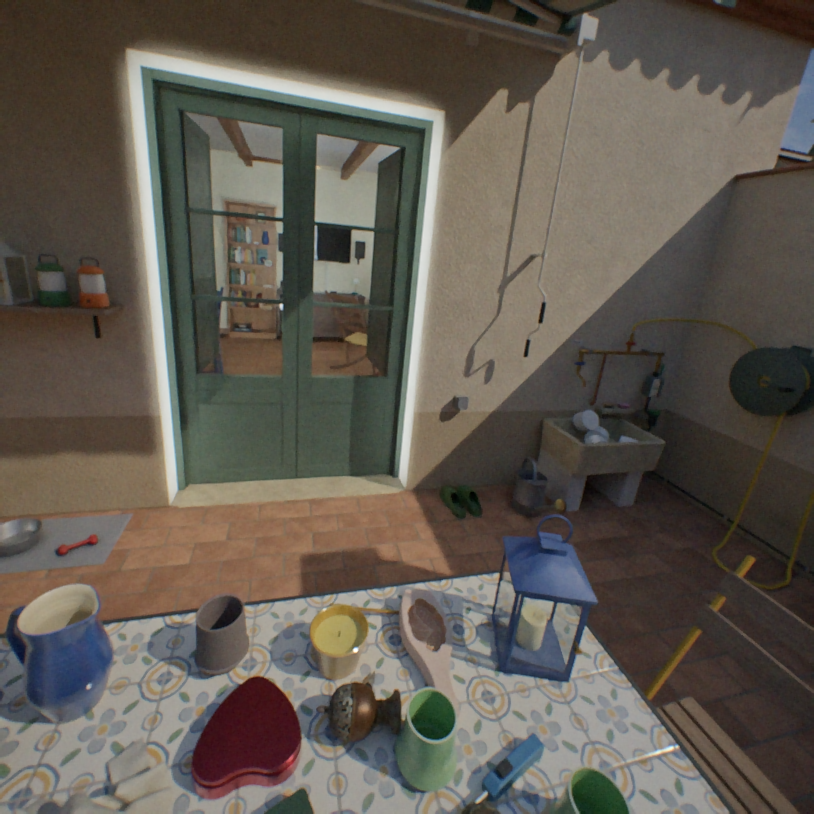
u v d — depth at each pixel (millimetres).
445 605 899
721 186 2557
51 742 599
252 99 1965
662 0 2121
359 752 621
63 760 580
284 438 2566
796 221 2263
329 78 1862
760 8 2203
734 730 1419
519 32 1950
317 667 734
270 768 563
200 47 1713
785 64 2408
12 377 1915
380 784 586
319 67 1839
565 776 616
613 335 2705
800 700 803
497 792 572
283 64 1803
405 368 2576
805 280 2222
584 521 2524
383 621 846
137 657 729
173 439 2351
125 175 1785
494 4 1819
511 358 2563
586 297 2562
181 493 2425
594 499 2779
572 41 1979
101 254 1853
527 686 743
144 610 1658
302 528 2224
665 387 2964
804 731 1438
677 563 2229
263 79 1835
